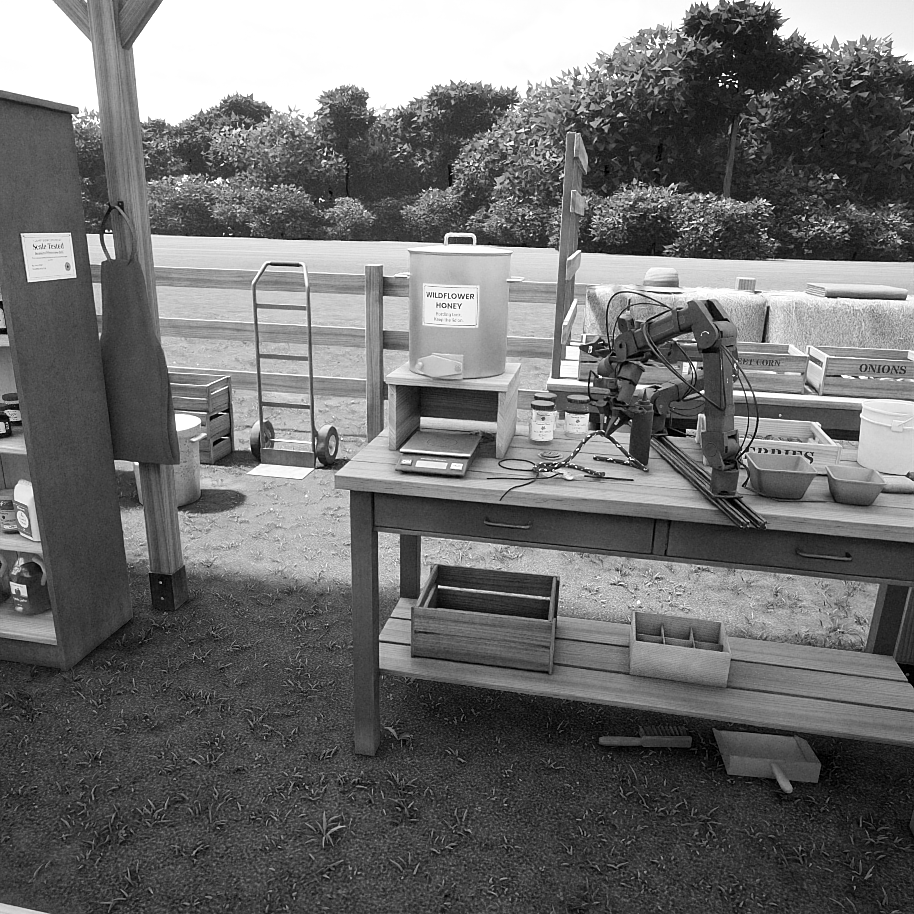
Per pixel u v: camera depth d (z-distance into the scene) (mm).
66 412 2439
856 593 3211
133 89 2445
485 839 1898
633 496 1798
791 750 2243
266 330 5249
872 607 3115
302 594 3108
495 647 2152
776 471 1764
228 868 1795
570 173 3162
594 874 1803
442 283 1952
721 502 1712
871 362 3138
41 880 1751
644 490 1840
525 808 2001
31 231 2227
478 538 1916
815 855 1874
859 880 1805
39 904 1690
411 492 1871
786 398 3164
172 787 2044
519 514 1872
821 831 1949
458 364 1959
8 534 2509
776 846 1898
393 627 2377
